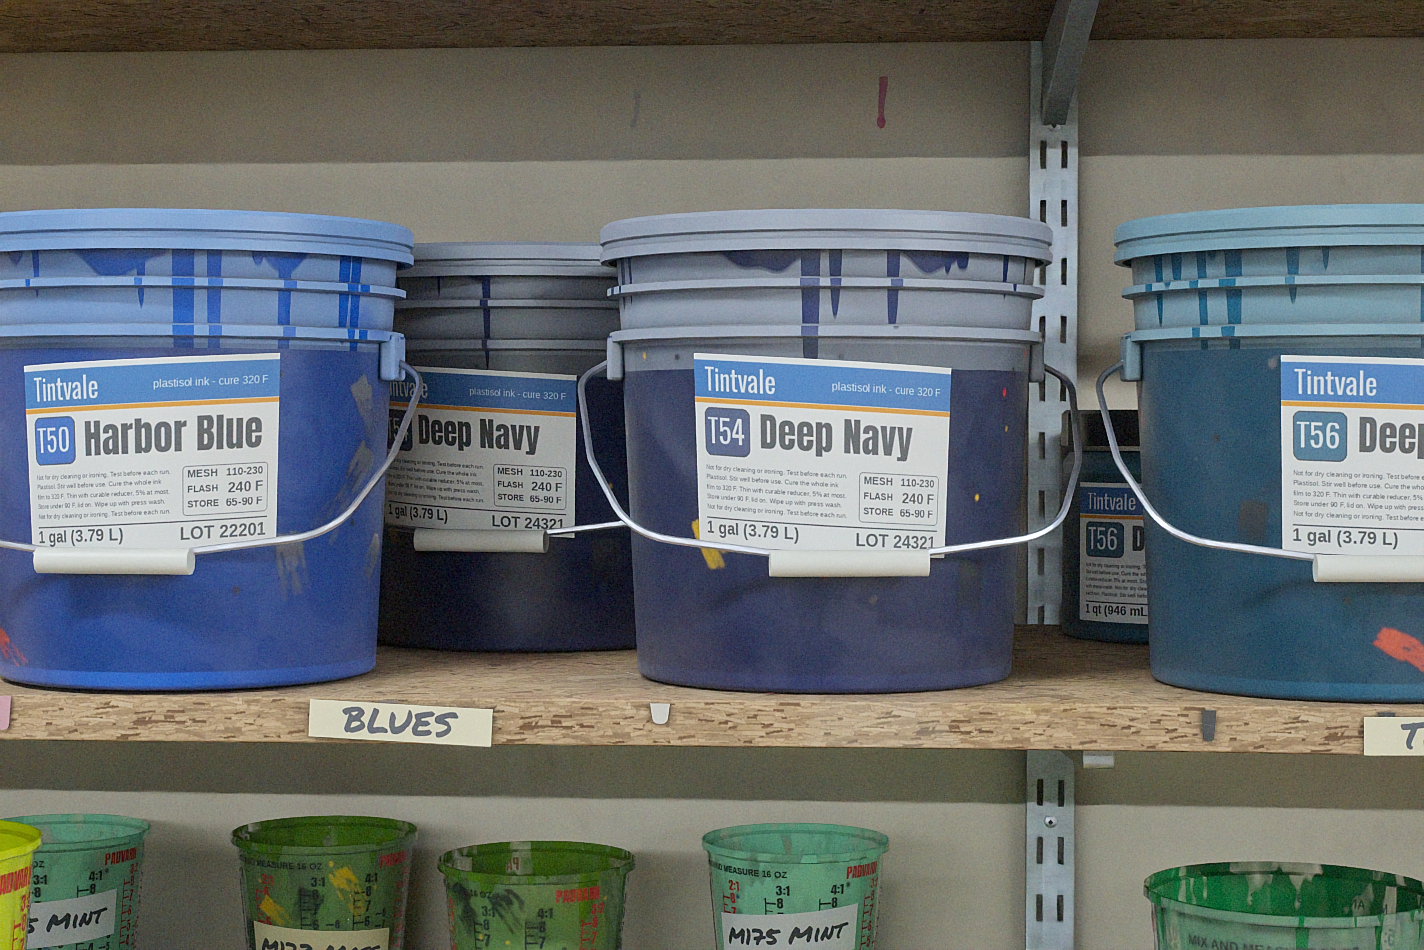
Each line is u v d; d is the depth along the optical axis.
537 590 1.176
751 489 0.997
